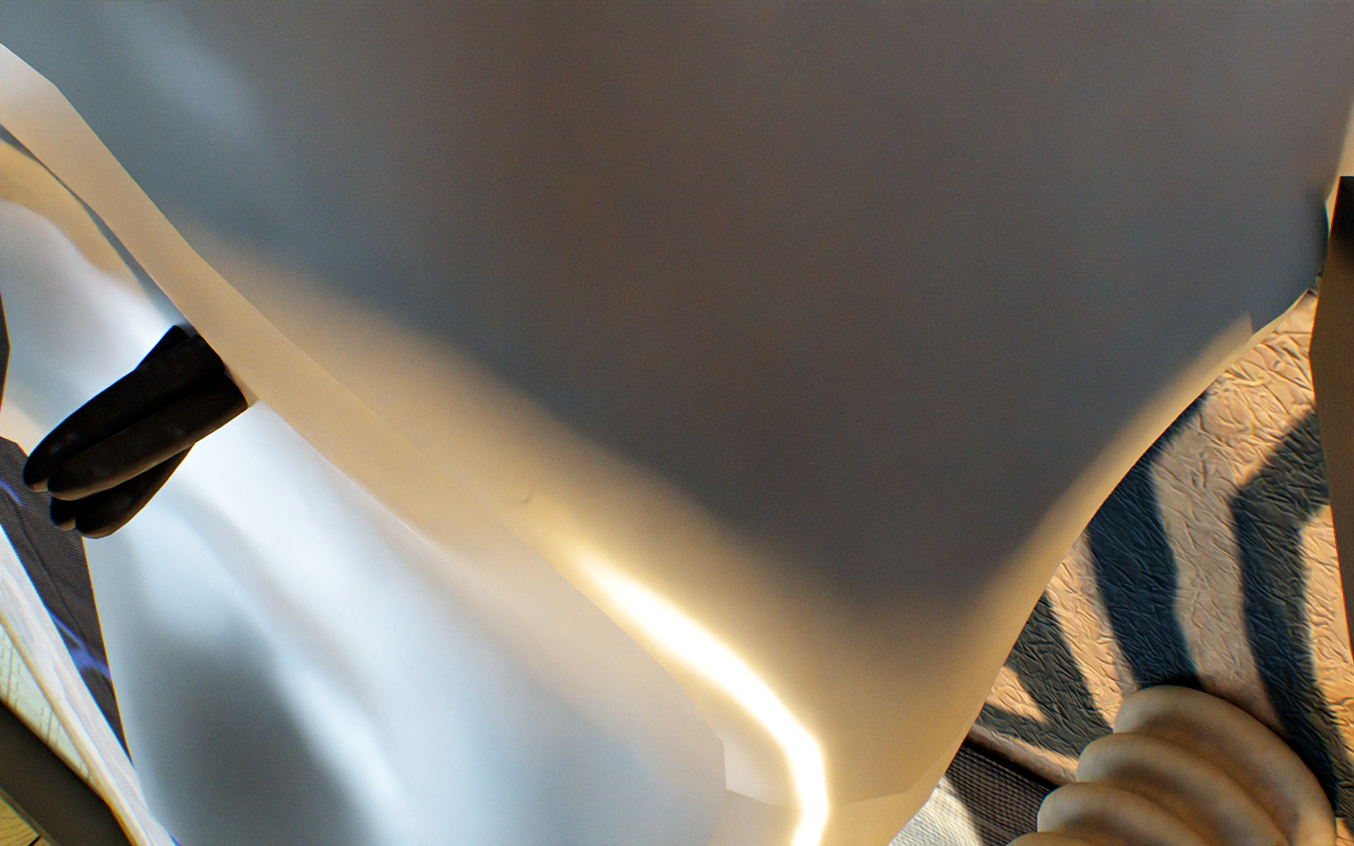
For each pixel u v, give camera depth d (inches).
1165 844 8.09
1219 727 8.31
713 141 3.83
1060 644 8.86
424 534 4.01
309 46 3.46
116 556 5.68
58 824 146.00
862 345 4.01
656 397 3.70
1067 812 8.33
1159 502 7.96
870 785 4.33
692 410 3.75
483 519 3.75
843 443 3.99
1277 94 4.70
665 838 4.54
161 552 5.45
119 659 5.72
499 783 4.82
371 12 3.52
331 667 5.17
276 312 3.53
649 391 3.69
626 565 3.79
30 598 17.23
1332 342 4.95
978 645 4.40
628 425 3.67
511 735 4.72
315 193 3.44
